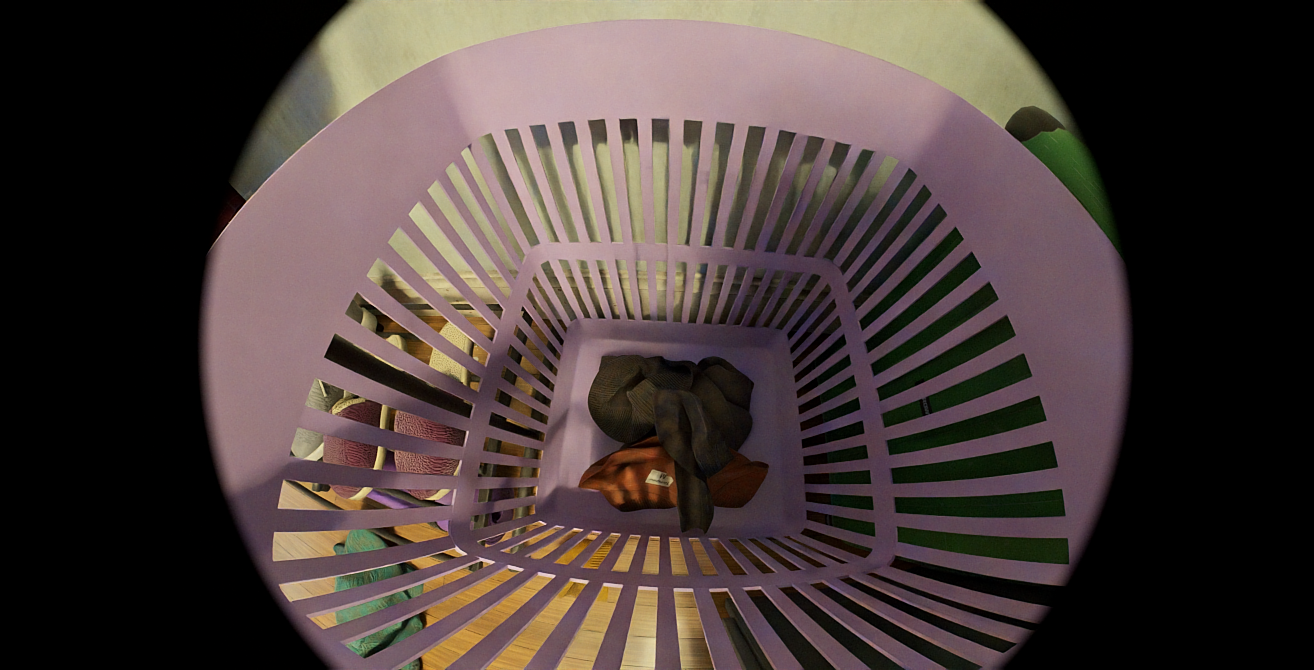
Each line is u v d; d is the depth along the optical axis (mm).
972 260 177
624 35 147
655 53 159
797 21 149
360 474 120
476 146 208
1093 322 64
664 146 274
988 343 162
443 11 127
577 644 327
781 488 449
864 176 231
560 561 372
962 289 159
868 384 273
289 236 75
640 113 204
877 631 96
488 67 157
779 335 519
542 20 155
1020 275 111
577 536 313
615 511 432
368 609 257
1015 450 127
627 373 489
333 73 134
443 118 162
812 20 145
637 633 341
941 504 188
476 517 285
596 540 306
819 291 386
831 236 307
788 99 181
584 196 338
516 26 156
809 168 279
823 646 95
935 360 223
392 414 488
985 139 117
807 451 389
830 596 331
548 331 419
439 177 176
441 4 121
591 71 171
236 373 54
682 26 141
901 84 146
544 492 398
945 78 150
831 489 313
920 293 204
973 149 129
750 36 143
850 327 313
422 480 173
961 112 130
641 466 373
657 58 163
